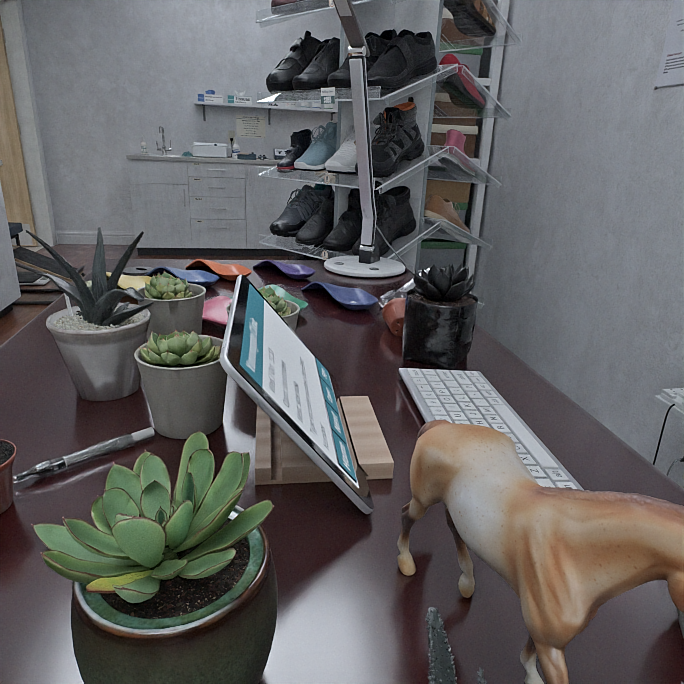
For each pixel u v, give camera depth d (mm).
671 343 1344
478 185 2306
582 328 1700
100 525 262
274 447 497
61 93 4798
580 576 218
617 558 208
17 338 737
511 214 2134
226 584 243
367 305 911
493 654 307
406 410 587
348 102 1564
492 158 2285
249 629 235
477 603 341
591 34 1622
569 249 1758
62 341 538
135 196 4665
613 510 212
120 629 213
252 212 4895
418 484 313
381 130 1479
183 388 482
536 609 229
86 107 4872
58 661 291
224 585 242
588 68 1640
